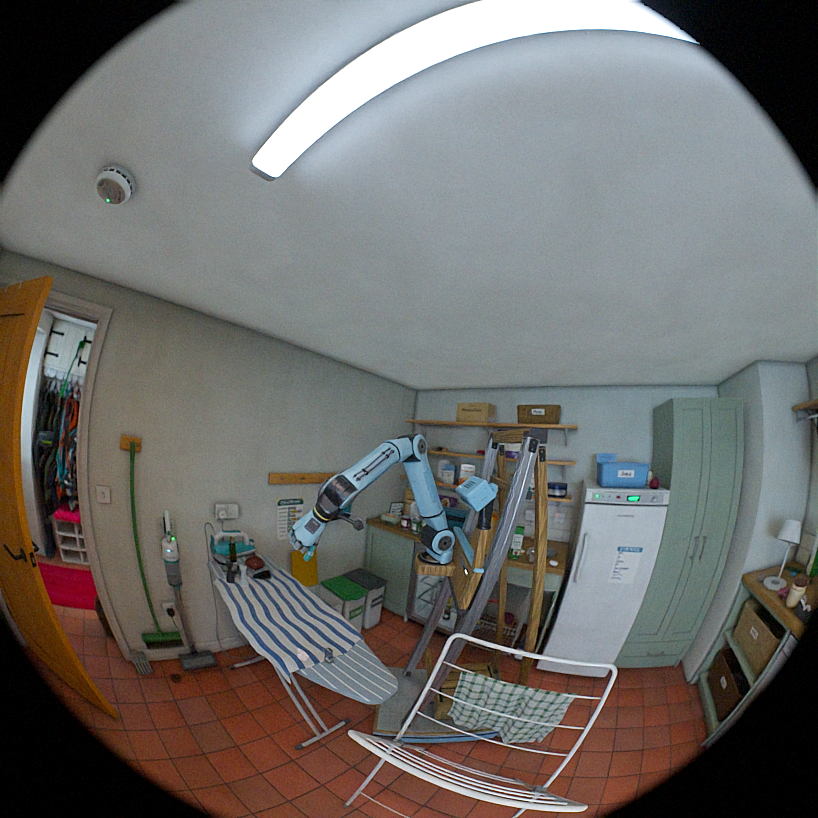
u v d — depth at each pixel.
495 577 0.738
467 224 0.559
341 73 0.164
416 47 0.121
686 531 0.866
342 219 0.572
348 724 0.648
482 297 0.902
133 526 0.733
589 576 1.104
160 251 0.574
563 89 0.158
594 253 0.538
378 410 2.362
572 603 1.107
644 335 0.872
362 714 0.744
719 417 0.853
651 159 0.202
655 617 0.790
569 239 0.521
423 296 0.952
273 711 0.604
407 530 2.020
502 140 0.305
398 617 1.863
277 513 1.520
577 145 0.260
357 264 0.777
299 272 0.824
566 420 1.931
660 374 1.260
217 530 1.169
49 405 0.791
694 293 0.486
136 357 0.844
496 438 1.162
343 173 0.422
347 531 2.015
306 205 0.514
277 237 0.629
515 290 0.818
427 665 0.921
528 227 0.523
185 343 1.073
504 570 1.125
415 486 0.985
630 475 1.178
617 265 0.546
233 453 1.313
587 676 0.839
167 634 0.673
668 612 0.738
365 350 1.669
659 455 1.287
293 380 1.668
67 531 0.723
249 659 0.962
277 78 0.168
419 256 0.716
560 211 0.442
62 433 0.883
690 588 0.699
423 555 1.048
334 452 1.948
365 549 2.175
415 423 2.803
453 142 0.332
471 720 0.427
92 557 0.480
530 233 0.542
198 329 1.129
